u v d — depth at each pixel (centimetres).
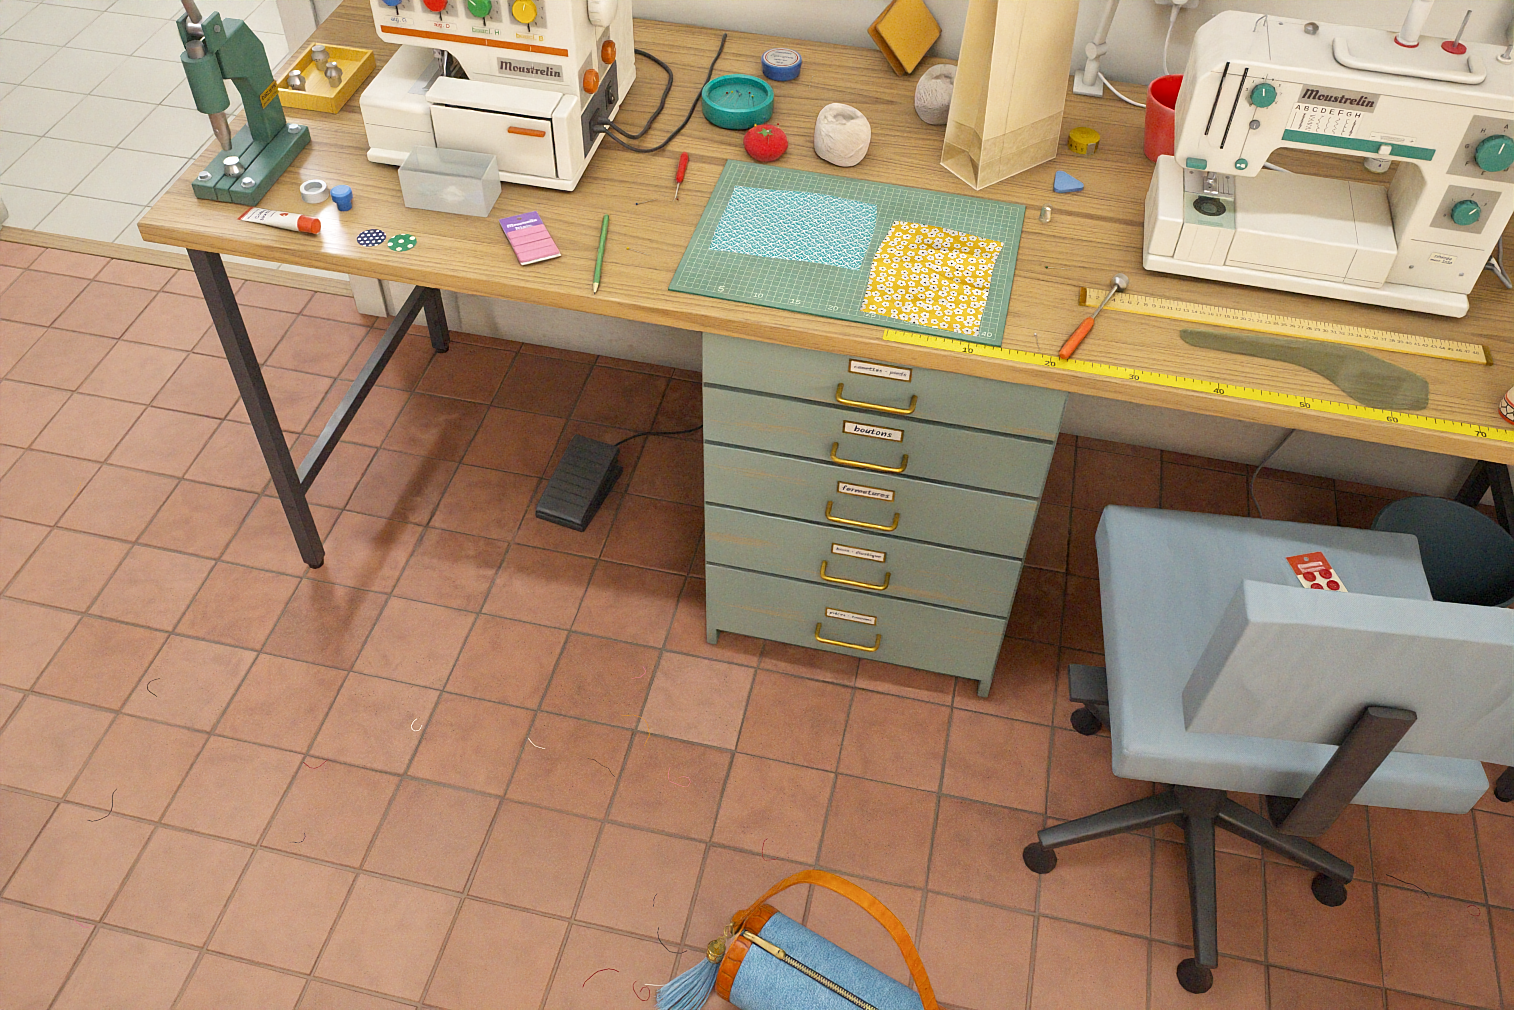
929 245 169.7
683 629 221.6
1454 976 183.0
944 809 199.5
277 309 276.1
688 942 184.4
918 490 178.7
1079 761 205.6
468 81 172.5
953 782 202.8
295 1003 177.5
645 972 181.4
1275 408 151.0
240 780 200.3
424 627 220.9
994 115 171.9
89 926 184.0
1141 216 175.6
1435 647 120.2
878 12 202.4
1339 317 162.0
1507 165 145.8
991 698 213.3
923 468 175.4
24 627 219.1
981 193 178.5
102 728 206.1
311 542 223.2
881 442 173.6
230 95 333.0
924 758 205.5
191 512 237.1
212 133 321.1
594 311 163.7
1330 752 149.1
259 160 176.4
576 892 189.3
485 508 239.2
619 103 189.8
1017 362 155.1
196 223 170.6
